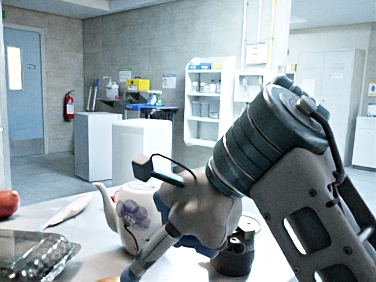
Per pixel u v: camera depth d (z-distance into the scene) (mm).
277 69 3914
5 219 934
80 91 6550
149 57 5297
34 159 5780
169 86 5071
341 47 6186
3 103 2677
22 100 5820
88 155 4430
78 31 6361
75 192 4059
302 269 271
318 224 269
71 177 4718
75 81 6450
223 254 675
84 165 4550
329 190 263
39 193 3978
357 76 5823
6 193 924
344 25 6116
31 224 906
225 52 4362
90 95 6466
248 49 4086
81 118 4510
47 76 6060
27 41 5751
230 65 4206
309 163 264
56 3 5234
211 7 4436
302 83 6205
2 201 910
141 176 379
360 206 293
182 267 712
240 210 425
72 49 6324
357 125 5699
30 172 4914
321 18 5678
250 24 4087
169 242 401
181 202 403
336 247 252
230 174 300
